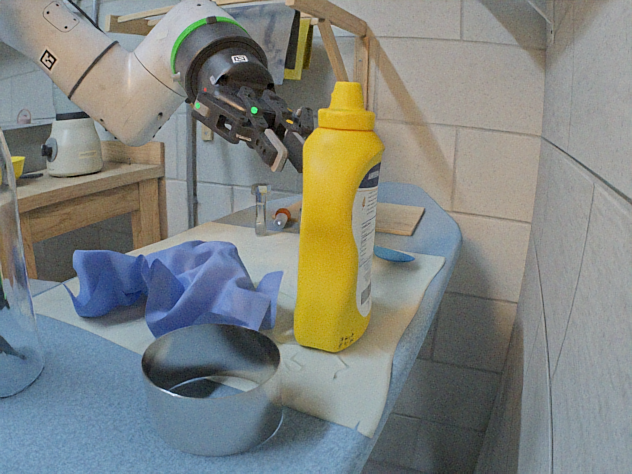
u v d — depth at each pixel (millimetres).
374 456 1371
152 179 1388
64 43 507
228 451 229
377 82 1085
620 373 197
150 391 228
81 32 519
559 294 457
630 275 213
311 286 330
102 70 535
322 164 305
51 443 217
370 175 320
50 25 494
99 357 313
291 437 249
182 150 1360
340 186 300
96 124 1485
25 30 481
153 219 1421
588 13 368
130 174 1264
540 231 777
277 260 532
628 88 238
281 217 657
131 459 218
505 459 590
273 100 448
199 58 468
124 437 234
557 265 507
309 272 330
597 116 340
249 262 522
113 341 336
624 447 161
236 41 475
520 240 1044
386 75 1072
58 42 504
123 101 558
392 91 1077
